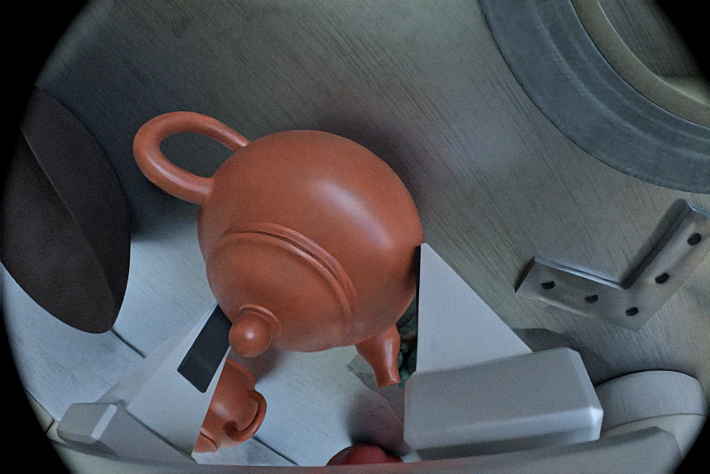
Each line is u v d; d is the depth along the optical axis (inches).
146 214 7.21
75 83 5.56
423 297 2.84
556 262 5.14
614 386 6.02
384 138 4.73
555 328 5.94
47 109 4.68
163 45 4.71
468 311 2.48
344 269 3.46
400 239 3.57
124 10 4.48
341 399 9.74
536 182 4.50
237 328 3.22
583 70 2.40
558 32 2.30
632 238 4.54
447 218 5.22
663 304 4.82
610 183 4.20
